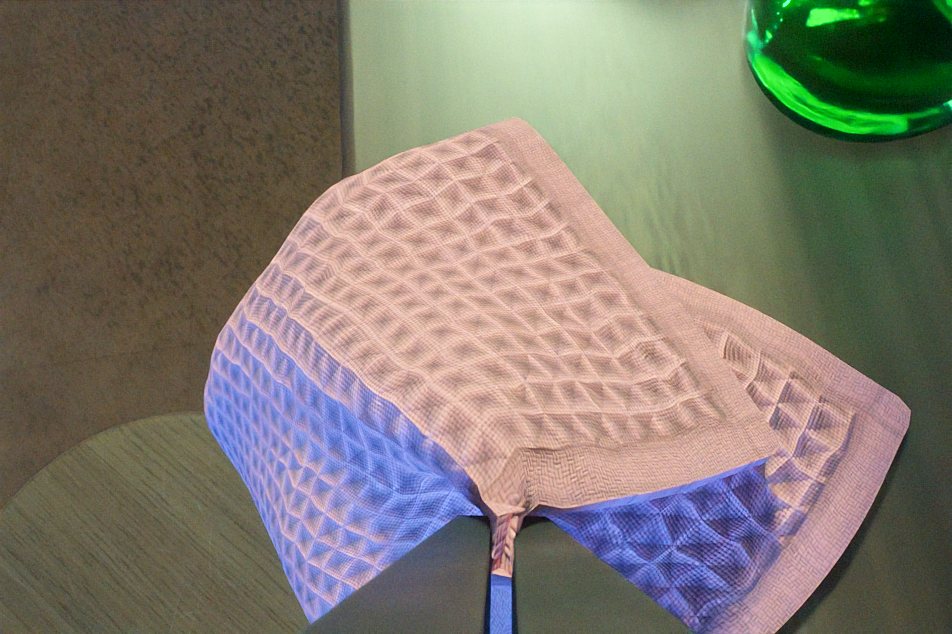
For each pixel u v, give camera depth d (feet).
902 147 0.631
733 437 0.493
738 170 0.644
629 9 0.717
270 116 3.861
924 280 0.590
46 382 3.506
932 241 0.600
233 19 4.122
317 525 0.539
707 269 0.617
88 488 1.721
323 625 0.236
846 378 0.562
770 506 0.525
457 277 0.539
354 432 0.478
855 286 0.596
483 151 0.630
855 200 0.620
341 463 0.512
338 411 0.487
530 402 0.417
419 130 0.702
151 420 1.756
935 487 0.538
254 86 3.942
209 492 1.681
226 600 1.598
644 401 0.485
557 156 0.633
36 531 1.702
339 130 3.772
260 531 1.635
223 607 1.594
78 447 1.758
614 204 0.649
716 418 0.500
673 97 0.677
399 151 0.697
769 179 0.637
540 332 0.498
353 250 0.577
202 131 3.887
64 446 3.382
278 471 0.609
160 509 1.684
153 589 1.628
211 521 1.659
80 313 3.610
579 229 0.602
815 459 0.538
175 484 1.698
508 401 0.406
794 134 0.648
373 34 0.749
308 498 0.551
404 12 0.753
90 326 3.578
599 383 0.478
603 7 0.722
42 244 3.779
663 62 0.692
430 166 0.623
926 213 0.608
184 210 3.733
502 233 0.587
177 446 1.725
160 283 3.607
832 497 0.530
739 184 0.639
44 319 3.626
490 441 0.379
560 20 0.724
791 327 0.591
